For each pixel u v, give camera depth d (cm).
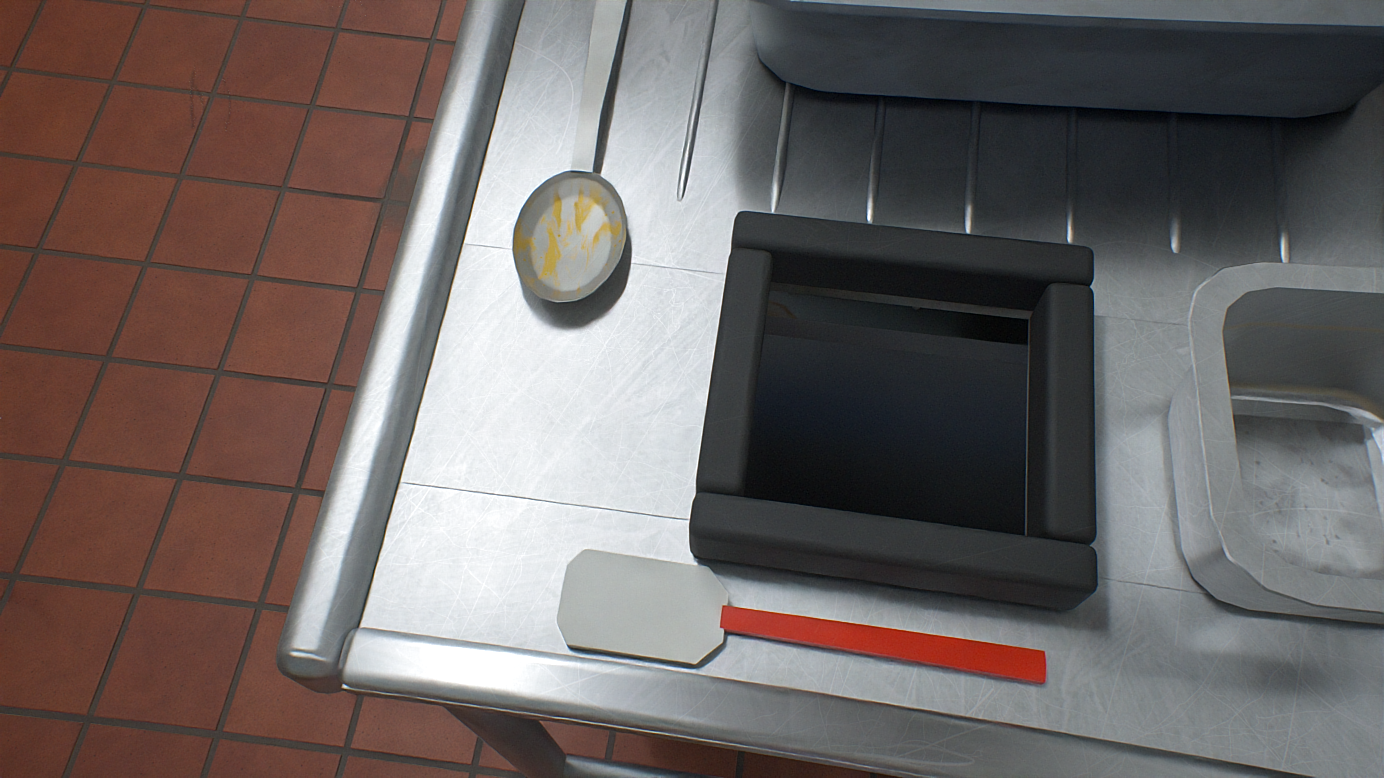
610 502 65.6
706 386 68.6
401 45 195.6
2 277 177.7
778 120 76.9
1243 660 61.2
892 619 62.4
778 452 106.2
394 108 190.0
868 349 87.6
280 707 149.2
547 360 69.6
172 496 162.0
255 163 185.9
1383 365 64.2
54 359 171.5
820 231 67.8
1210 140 75.2
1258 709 60.2
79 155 187.2
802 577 63.5
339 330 172.5
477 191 75.0
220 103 191.1
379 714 148.5
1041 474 62.0
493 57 77.4
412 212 72.1
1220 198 73.3
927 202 73.8
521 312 71.1
